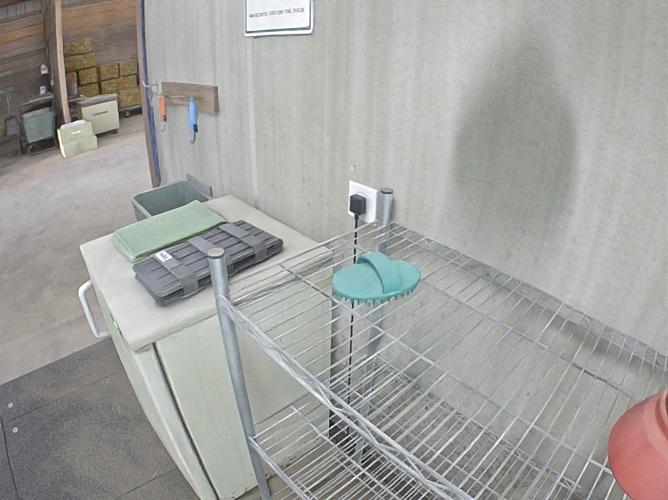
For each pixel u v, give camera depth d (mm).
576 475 657
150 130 1796
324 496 1207
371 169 852
